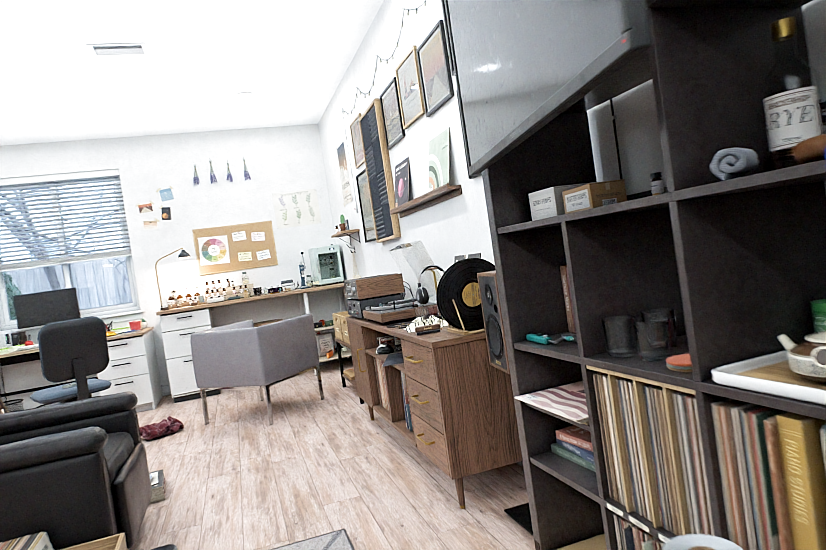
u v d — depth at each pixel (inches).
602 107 71.29
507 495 95.62
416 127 136.16
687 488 45.29
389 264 176.88
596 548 67.89
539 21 37.81
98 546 78.08
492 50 49.30
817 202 45.12
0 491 75.94
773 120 38.33
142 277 234.75
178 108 207.50
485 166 58.96
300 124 254.45
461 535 84.45
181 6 133.49
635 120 66.12
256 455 137.42
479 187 108.12
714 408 41.47
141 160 235.69
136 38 146.58
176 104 202.75
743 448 39.31
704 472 43.16
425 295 117.68
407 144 144.20
